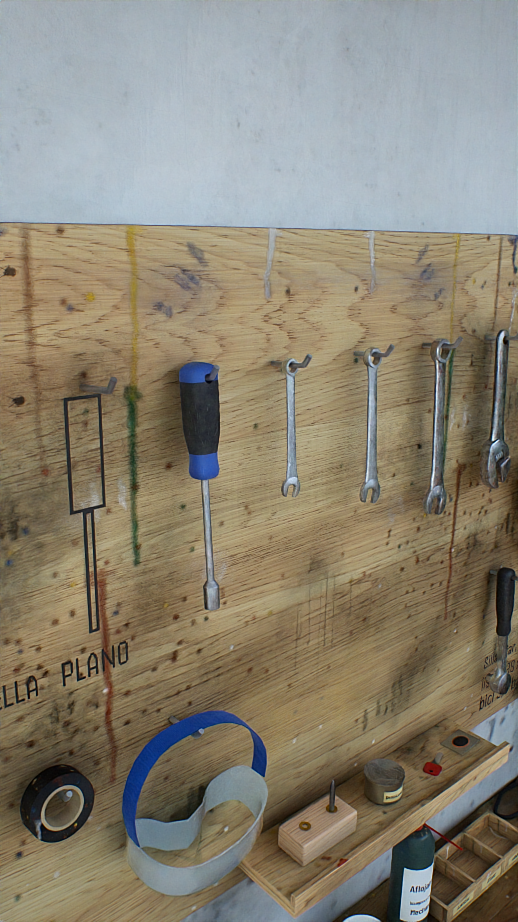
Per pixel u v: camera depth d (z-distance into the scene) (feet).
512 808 4.327
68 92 1.949
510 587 3.646
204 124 2.231
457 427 3.284
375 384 2.728
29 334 1.955
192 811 2.726
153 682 2.477
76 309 2.024
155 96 2.110
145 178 2.145
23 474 2.027
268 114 2.371
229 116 2.280
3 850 2.236
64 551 2.158
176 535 2.409
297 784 3.094
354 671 3.179
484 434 3.434
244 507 2.573
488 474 3.296
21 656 2.139
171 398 2.285
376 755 3.427
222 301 2.330
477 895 3.718
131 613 2.359
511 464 3.644
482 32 2.946
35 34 1.863
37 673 2.185
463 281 3.093
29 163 1.924
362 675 3.222
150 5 2.041
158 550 2.375
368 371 2.701
